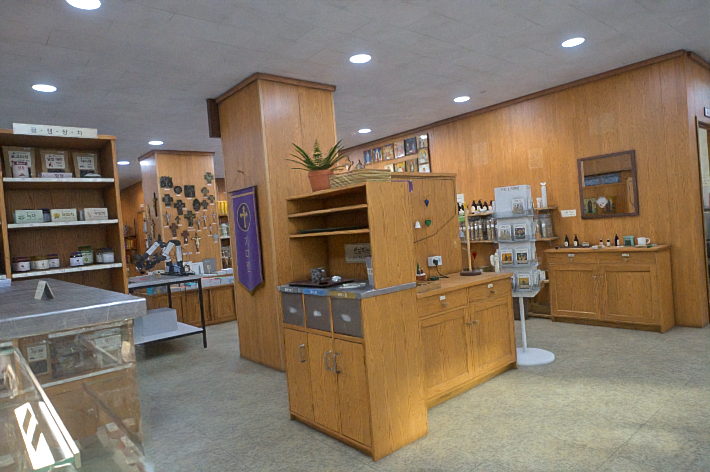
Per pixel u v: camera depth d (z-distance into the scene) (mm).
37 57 3469
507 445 2548
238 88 4439
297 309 2968
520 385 3428
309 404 2938
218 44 3503
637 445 2434
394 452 2574
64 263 3027
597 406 2955
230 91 4570
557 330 4931
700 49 4540
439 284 3230
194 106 5057
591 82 5170
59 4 2754
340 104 5461
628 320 4705
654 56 4640
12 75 3775
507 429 2739
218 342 5693
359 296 2461
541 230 5609
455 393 3325
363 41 3671
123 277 2935
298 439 2834
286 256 4319
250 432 2993
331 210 2792
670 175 4663
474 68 4553
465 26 3545
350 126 6677
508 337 3746
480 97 5665
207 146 7261
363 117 6197
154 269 7656
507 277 3755
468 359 3377
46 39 3190
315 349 2840
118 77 4012
